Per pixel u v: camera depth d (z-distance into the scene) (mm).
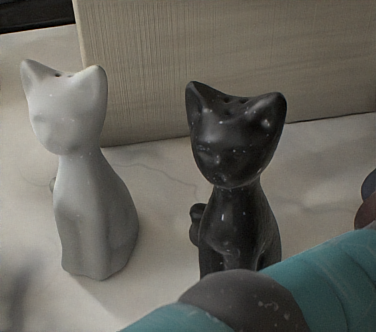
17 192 397
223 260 310
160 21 347
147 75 372
